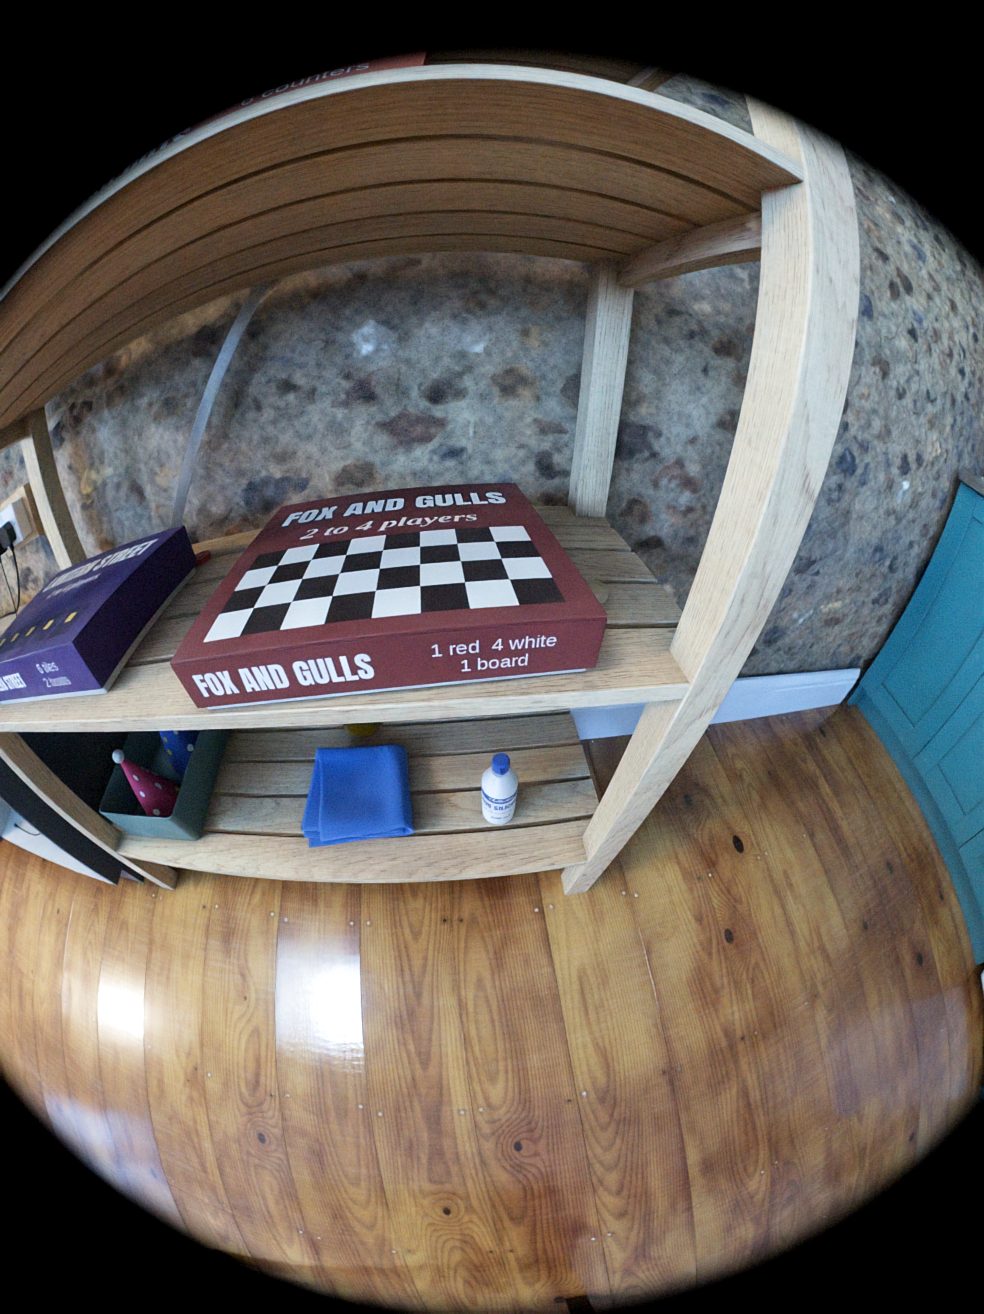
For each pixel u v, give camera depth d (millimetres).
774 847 698
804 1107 247
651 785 360
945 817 561
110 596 226
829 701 1006
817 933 534
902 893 538
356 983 511
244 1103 282
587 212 138
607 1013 489
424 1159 275
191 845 469
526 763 632
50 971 269
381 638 210
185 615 313
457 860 510
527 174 89
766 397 135
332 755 578
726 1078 358
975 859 408
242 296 243
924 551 629
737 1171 180
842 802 762
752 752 892
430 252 240
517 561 271
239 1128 234
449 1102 368
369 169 68
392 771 580
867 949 469
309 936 560
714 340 356
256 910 576
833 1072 284
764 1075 340
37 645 177
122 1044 255
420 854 513
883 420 398
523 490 527
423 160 68
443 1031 465
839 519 576
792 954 515
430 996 510
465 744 656
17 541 284
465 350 372
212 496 439
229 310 250
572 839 538
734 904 616
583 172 80
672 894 646
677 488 539
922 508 534
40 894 397
